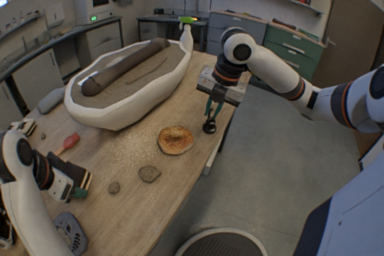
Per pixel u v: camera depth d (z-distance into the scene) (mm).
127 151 400
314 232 98
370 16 746
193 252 573
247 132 1551
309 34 1552
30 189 97
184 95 601
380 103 79
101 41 1827
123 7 2401
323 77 1843
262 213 938
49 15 1180
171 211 293
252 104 1908
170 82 463
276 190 1074
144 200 306
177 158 397
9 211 57
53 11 1203
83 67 2094
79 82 414
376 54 985
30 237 61
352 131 1613
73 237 190
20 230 56
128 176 346
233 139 1476
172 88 496
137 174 353
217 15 1843
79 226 219
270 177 1169
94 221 246
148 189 327
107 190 310
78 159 357
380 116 80
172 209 297
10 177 79
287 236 766
